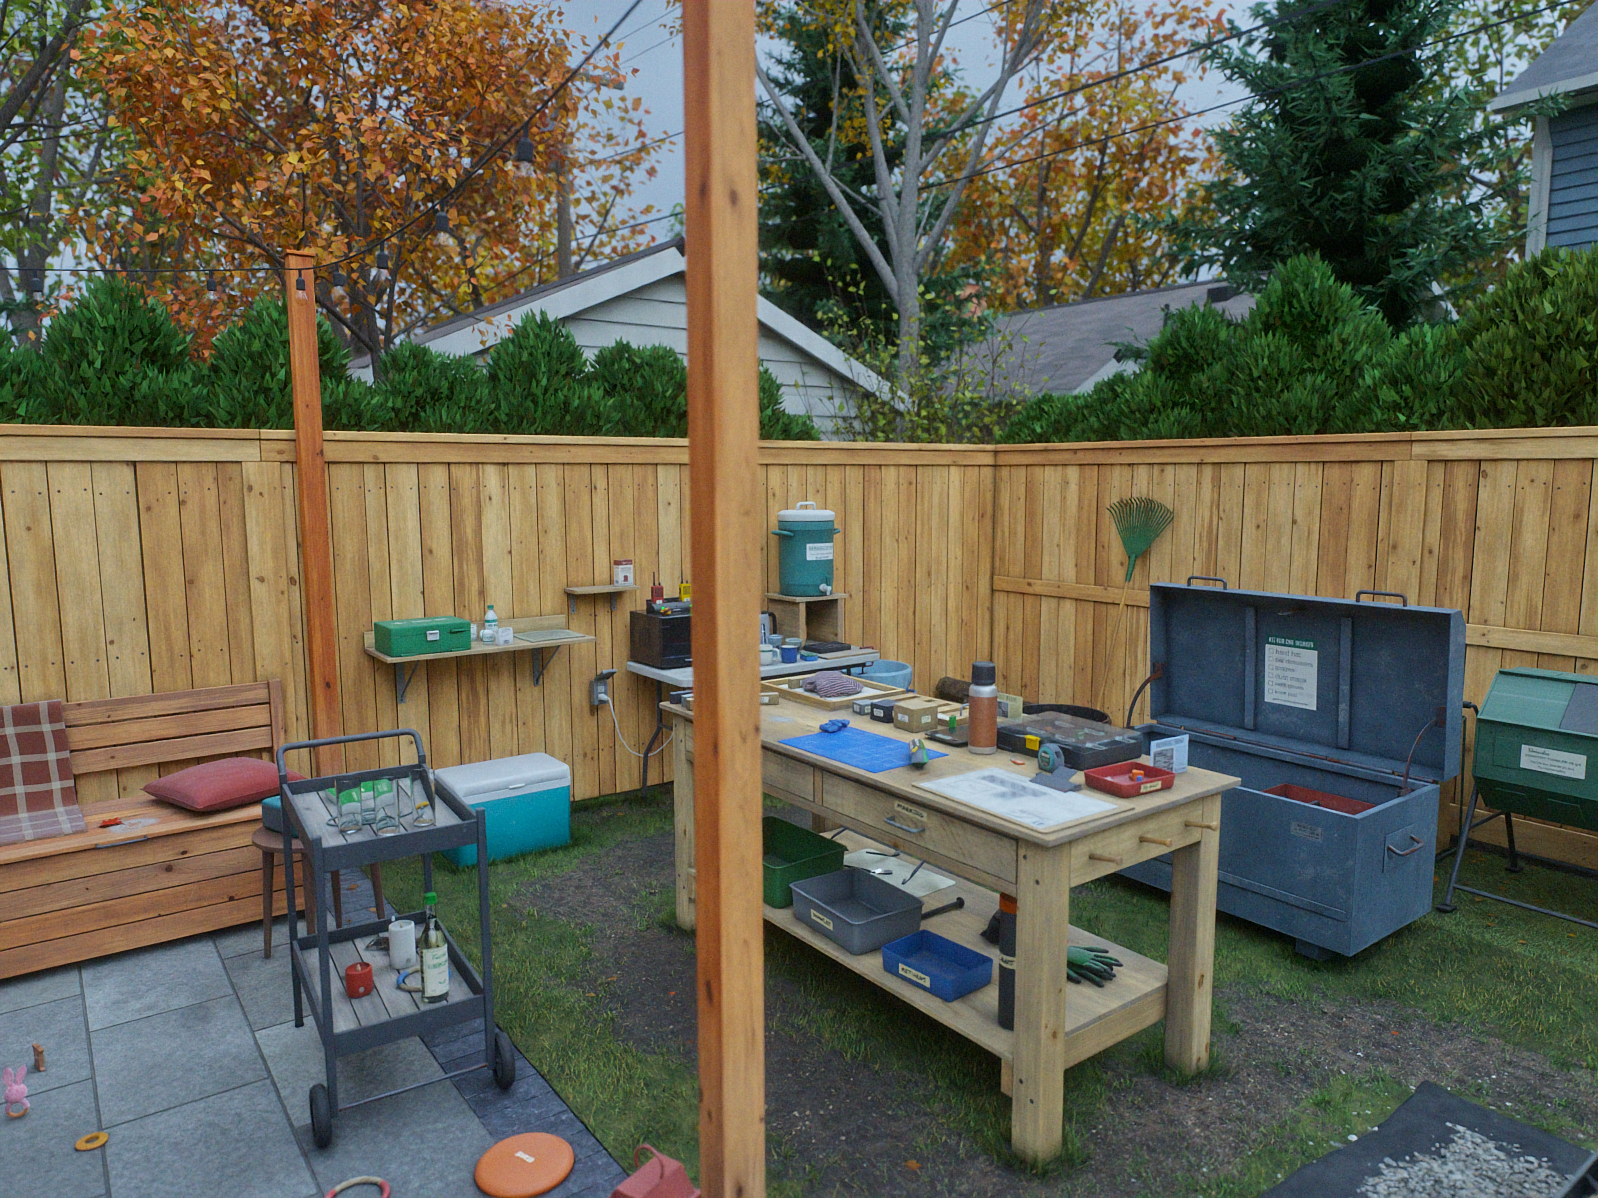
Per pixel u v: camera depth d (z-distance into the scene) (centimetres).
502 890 426.0
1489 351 529.9
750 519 176.0
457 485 478.6
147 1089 289.0
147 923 367.9
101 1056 305.5
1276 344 625.3
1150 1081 291.3
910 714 338.8
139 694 411.6
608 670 512.6
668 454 540.5
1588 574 431.9
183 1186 249.5
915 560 654.8
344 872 446.5
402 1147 263.8
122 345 488.6
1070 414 777.9
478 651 454.0
